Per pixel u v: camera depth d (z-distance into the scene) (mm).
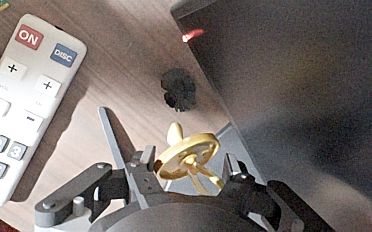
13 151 318
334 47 89
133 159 213
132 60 345
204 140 207
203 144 216
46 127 330
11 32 316
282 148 194
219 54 204
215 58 220
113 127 358
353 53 83
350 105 98
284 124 165
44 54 307
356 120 100
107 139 345
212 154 238
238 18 141
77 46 312
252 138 257
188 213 99
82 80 340
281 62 126
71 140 352
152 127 367
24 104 314
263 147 240
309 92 119
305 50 104
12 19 313
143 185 157
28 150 326
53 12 319
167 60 353
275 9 107
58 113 342
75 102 343
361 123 98
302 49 106
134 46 343
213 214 101
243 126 263
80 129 351
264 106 179
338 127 113
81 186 160
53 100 319
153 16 340
